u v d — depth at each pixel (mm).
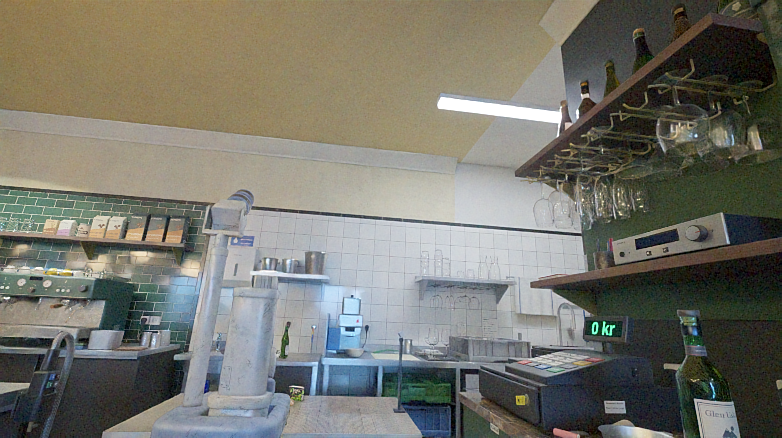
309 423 1590
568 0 1735
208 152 3320
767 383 883
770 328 886
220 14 1971
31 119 3097
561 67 2253
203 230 1180
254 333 1058
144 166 3201
